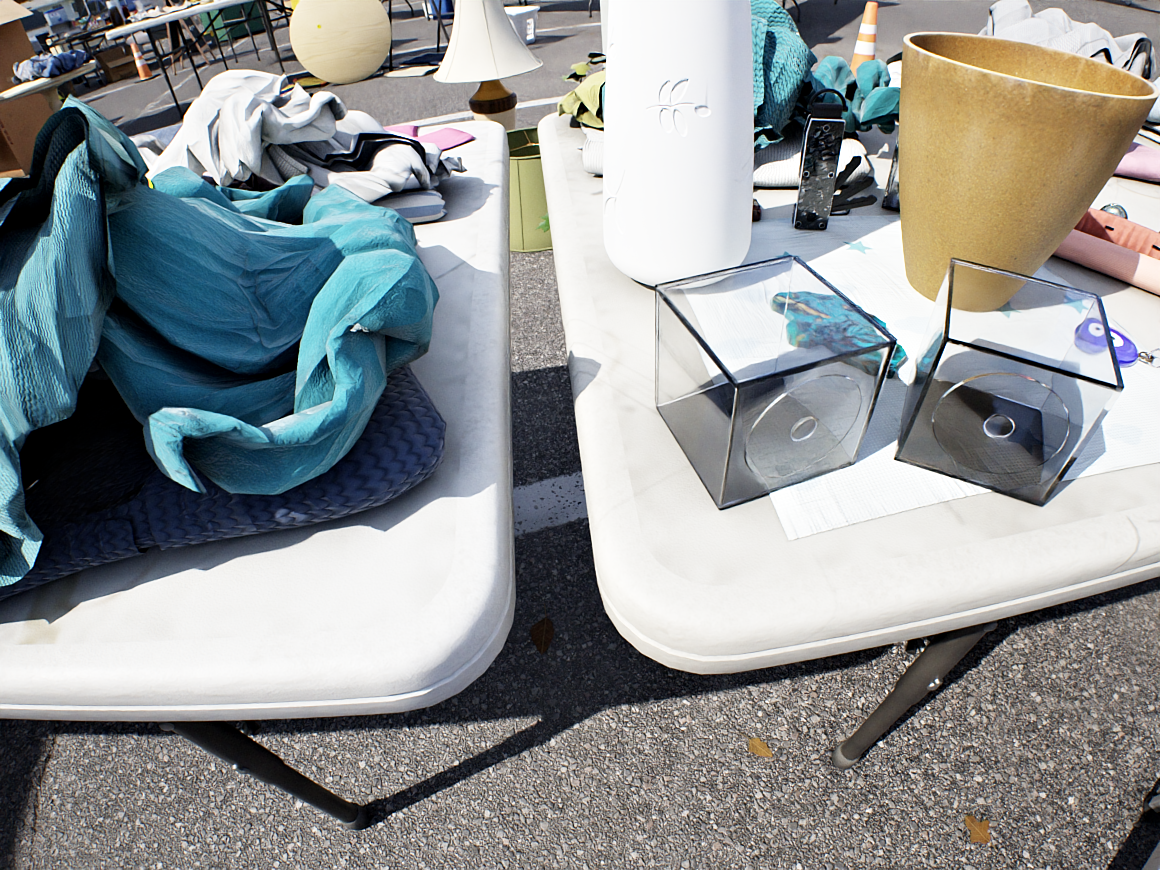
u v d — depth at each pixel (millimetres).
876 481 272
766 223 473
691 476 285
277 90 453
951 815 638
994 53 337
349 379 245
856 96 618
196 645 233
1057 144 255
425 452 276
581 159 612
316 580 255
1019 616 819
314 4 3623
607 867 642
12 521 201
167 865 641
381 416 282
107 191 224
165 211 263
